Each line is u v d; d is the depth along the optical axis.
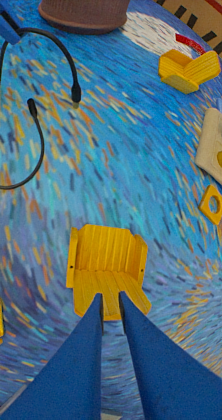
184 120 0.270
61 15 0.141
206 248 0.303
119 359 0.268
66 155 0.217
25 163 0.201
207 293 0.316
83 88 0.212
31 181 0.206
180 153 0.270
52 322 0.228
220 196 0.293
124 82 0.230
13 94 0.181
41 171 0.209
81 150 0.222
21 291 0.212
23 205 0.206
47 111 0.201
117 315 0.159
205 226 0.298
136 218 0.254
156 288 0.275
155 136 0.254
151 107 0.248
